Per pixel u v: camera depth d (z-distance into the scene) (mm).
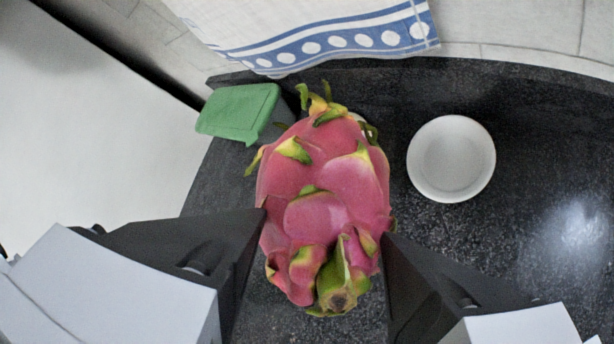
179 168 652
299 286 93
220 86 506
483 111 247
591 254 130
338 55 180
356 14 132
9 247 299
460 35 191
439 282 64
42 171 377
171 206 649
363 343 237
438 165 267
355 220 104
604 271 112
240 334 327
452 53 217
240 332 328
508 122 237
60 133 403
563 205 170
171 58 507
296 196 101
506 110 222
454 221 240
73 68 396
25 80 307
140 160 568
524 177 208
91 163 473
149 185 595
